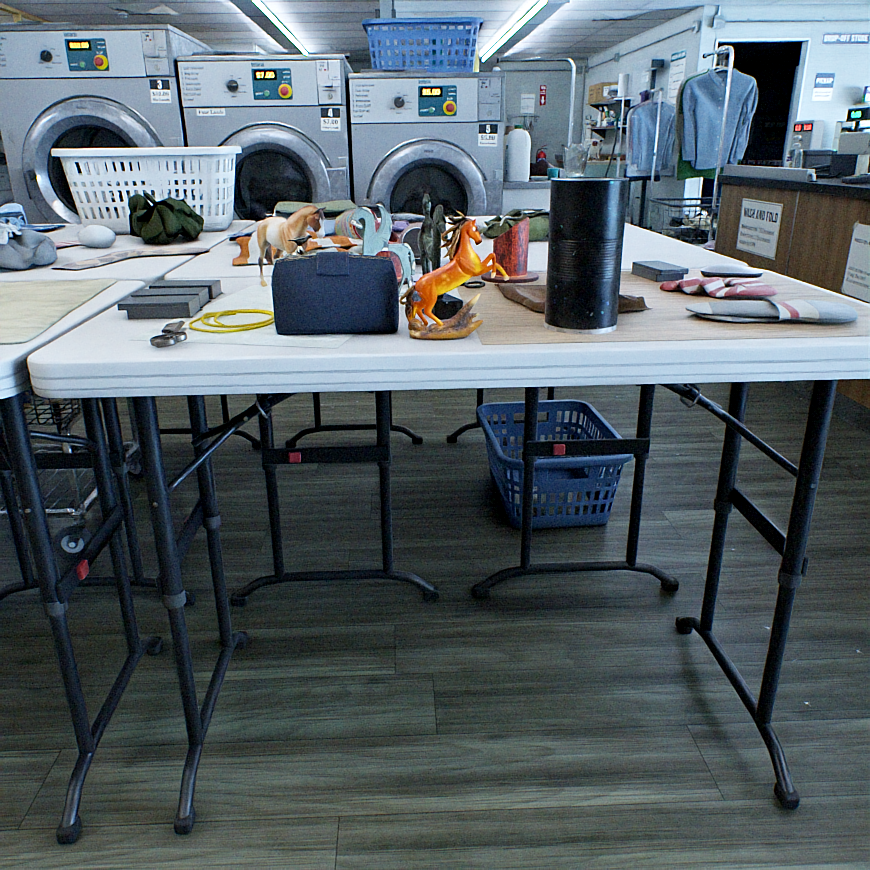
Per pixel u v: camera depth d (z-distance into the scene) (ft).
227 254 5.903
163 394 3.054
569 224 3.132
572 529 7.256
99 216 7.227
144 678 5.297
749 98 15.993
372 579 6.467
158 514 3.797
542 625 5.818
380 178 11.455
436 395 11.192
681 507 7.662
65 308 3.889
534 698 5.054
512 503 7.135
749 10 23.719
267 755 4.612
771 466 8.595
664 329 3.336
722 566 6.590
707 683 5.171
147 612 6.051
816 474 3.860
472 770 4.480
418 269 5.063
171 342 3.102
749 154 38.398
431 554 6.849
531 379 3.088
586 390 11.322
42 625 5.904
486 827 4.105
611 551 6.856
